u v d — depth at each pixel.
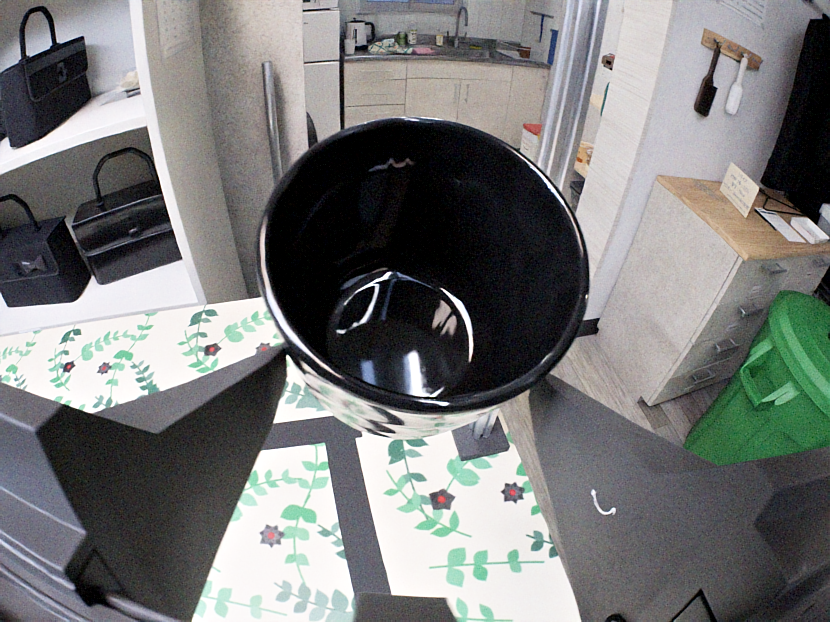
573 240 0.098
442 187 0.127
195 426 0.068
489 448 0.470
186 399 0.070
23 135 0.427
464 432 0.484
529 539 0.401
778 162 1.068
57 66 0.448
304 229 0.113
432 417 0.082
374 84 2.641
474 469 0.462
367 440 0.483
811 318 0.910
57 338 0.545
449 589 0.360
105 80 0.627
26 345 0.524
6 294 0.631
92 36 0.546
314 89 2.523
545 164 0.253
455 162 0.116
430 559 0.384
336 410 0.108
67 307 0.681
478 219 0.133
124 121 0.461
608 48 2.110
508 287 0.138
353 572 0.368
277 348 0.107
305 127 0.918
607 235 1.465
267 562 0.365
